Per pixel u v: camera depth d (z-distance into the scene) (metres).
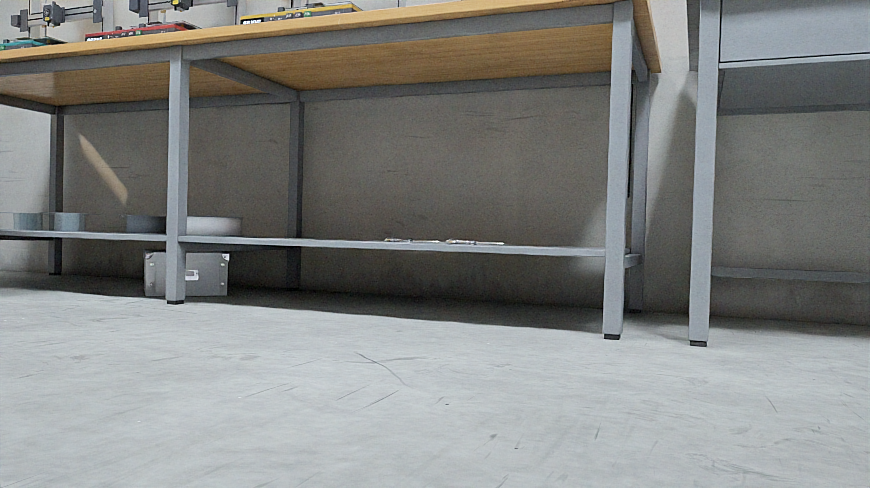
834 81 1.586
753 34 1.390
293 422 0.776
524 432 0.761
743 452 0.710
